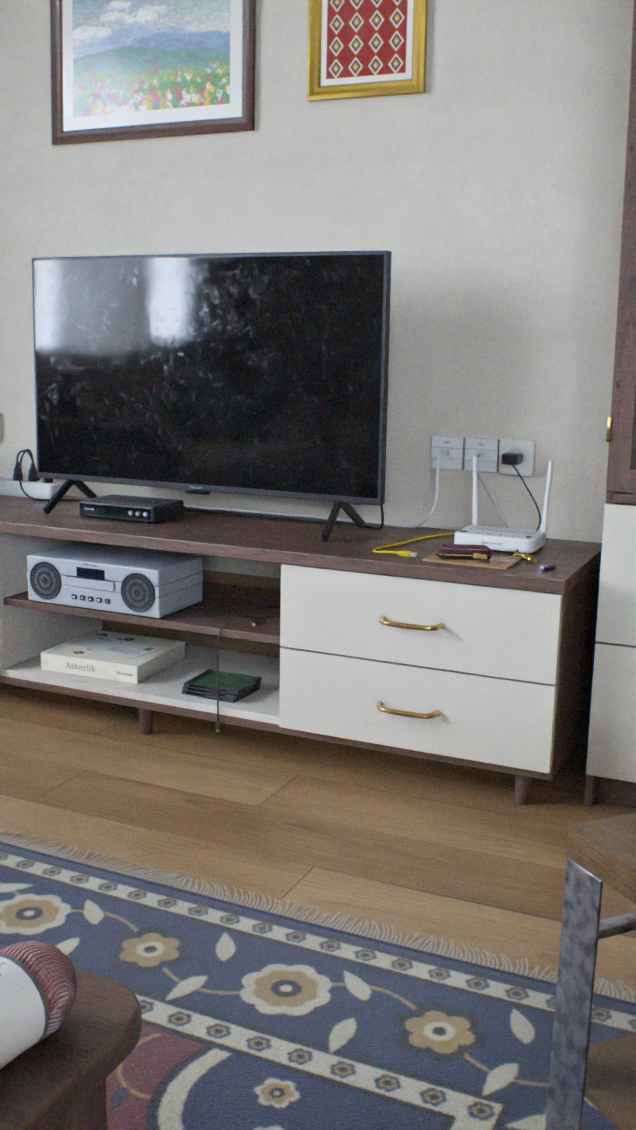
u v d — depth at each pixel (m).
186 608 2.700
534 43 2.469
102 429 2.797
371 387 2.481
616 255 2.477
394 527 2.707
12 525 2.674
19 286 3.161
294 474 2.597
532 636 2.192
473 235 2.602
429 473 2.748
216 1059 1.471
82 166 3.008
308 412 2.555
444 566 2.248
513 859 2.075
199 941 1.764
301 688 2.428
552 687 2.192
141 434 2.752
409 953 1.741
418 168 2.628
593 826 1.172
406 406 2.743
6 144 3.098
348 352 2.489
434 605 2.266
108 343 2.746
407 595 2.287
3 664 2.798
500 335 2.616
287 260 2.512
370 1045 1.507
